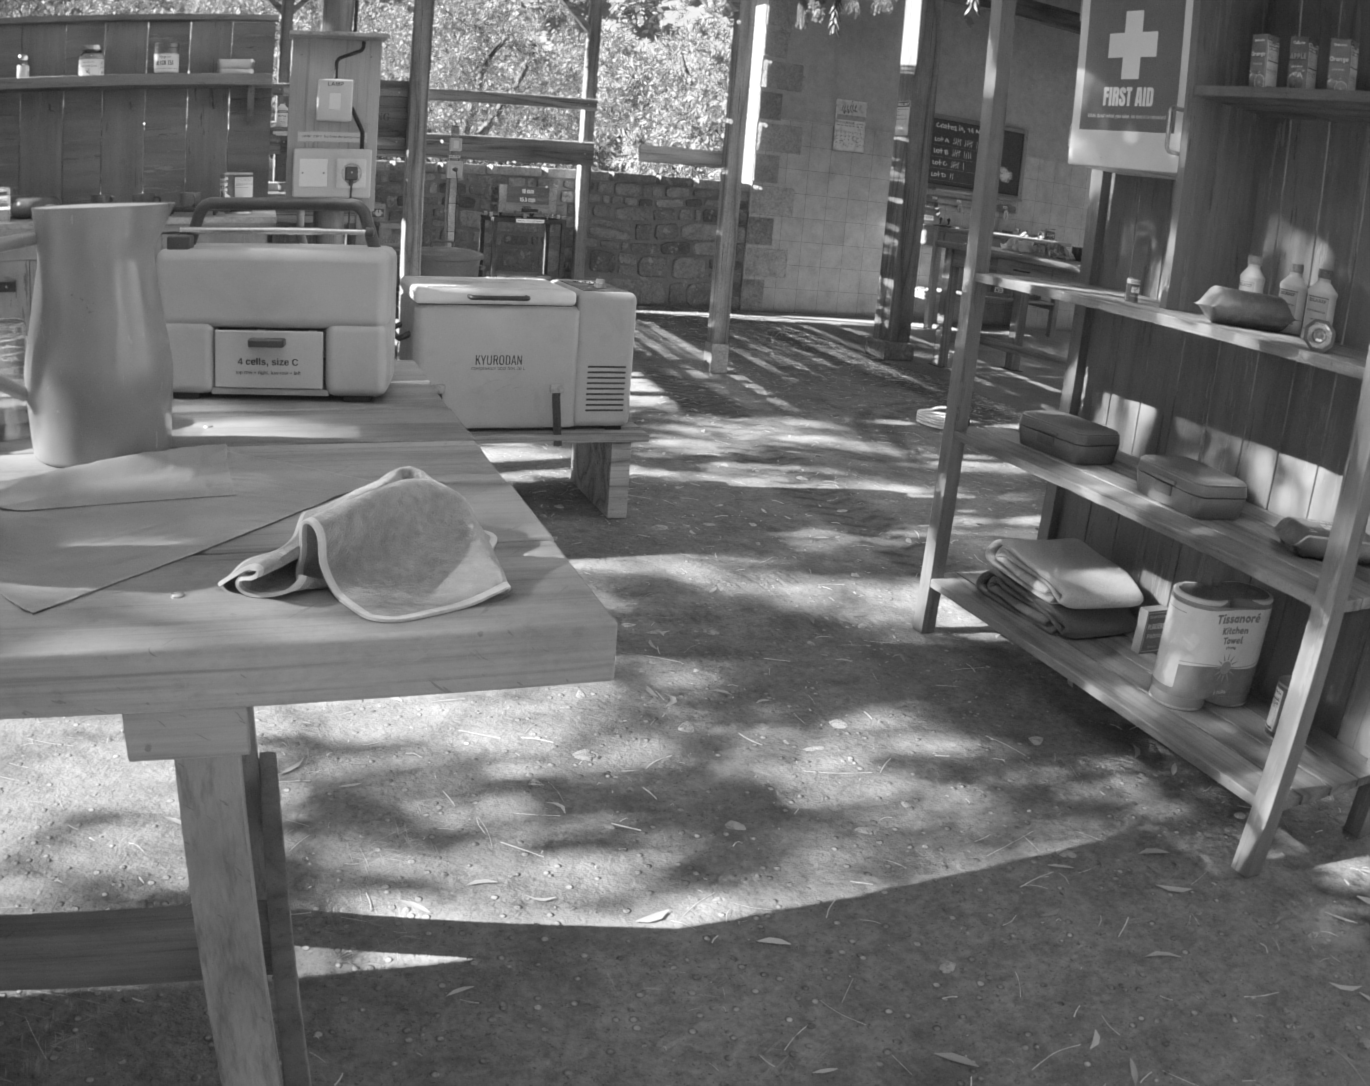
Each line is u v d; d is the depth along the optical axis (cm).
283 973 93.4
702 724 209.9
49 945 94.1
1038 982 141.9
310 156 290.8
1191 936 151.5
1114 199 237.5
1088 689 205.7
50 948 94.2
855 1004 136.9
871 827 179.2
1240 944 149.1
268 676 53.3
